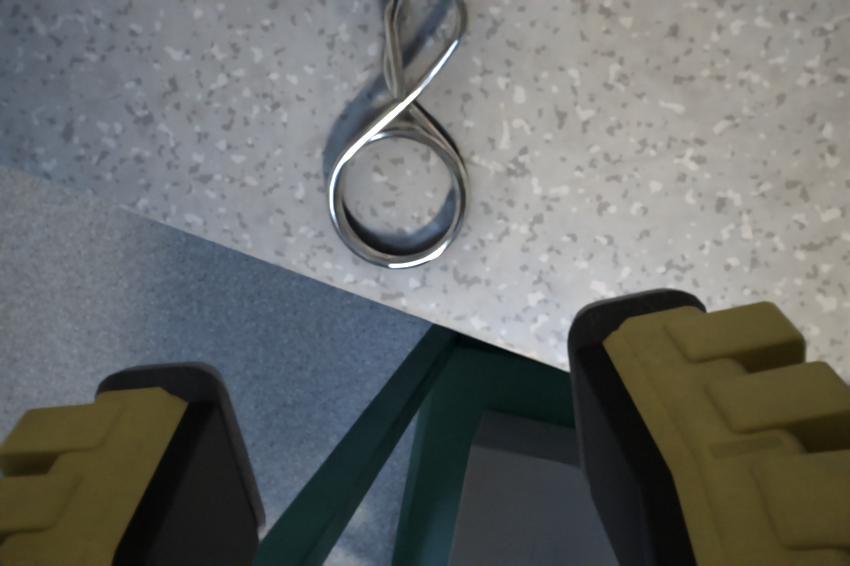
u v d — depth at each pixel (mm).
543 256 212
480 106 209
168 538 87
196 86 219
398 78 200
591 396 93
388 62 208
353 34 211
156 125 222
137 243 1220
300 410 1219
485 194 212
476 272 215
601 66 204
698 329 93
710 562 70
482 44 207
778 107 199
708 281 207
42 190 1230
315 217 219
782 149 200
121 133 224
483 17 206
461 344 958
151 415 97
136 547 83
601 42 203
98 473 90
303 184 219
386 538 1227
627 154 206
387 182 215
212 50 217
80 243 1233
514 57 206
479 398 946
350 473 578
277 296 1200
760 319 93
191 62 219
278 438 1230
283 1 213
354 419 1209
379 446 629
